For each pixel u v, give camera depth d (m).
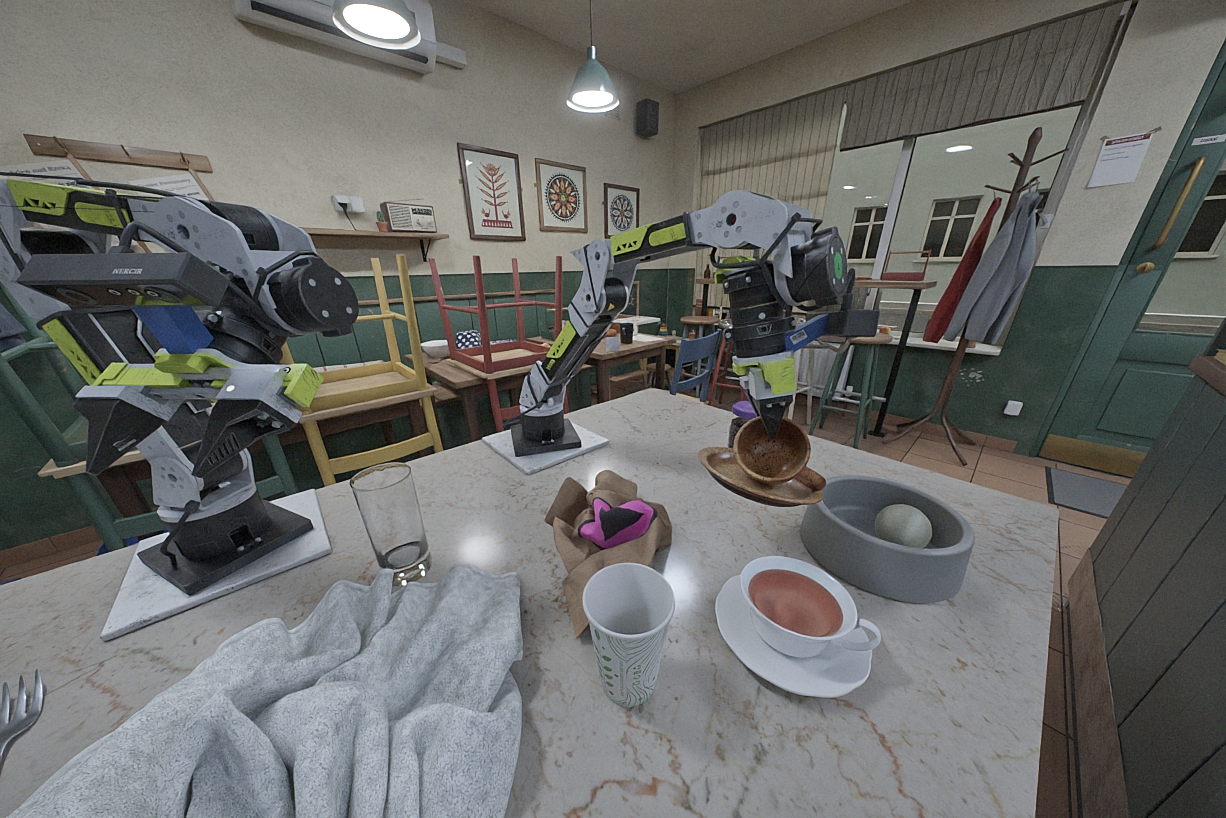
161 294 0.273
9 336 1.412
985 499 0.636
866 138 2.556
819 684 0.347
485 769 0.271
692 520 0.595
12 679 0.377
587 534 0.493
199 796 0.242
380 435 2.069
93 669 0.385
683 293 3.905
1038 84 1.998
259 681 0.285
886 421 2.898
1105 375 2.091
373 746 0.273
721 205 0.399
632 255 0.501
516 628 0.378
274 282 0.343
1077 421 2.212
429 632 0.371
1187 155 1.746
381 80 2.008
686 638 0.407
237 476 0.531
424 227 2.191
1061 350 2.174
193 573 0.472
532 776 0.299
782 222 0.363
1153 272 1.894
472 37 2.231
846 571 0.471
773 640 0.374
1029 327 2.238
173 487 0.466
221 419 0.297
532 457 0.778
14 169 1.354
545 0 2.169
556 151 2.773
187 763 0.237
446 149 2.296
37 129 1.395
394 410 1.377
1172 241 1.833
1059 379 2.209
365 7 1.249
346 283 0.382
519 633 0.375
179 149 1.624
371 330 2.253
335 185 1.997
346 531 0.582
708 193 3.458
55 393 1.579
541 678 0.370
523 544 0.549
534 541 0.555
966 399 2.532
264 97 1.747
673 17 2.335
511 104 2.477
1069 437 2.252
